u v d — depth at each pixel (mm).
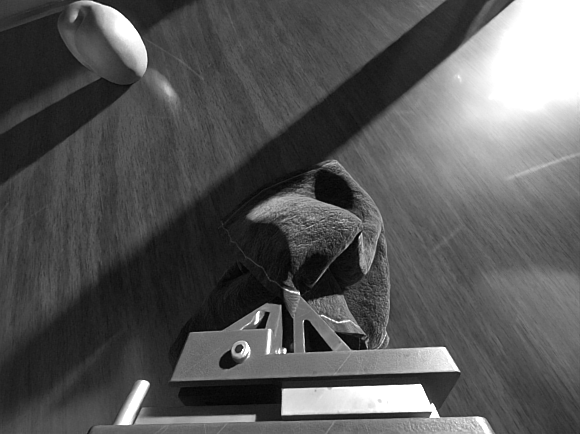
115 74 276
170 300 207
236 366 69
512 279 188
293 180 233
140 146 273
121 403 183
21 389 193
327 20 320
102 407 183
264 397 72
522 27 282
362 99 266
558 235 196
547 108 239
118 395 185
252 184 241
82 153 278
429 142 238
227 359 71
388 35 299
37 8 505
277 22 329
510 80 256
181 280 213
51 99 317
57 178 268
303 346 97
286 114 269
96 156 274
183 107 288
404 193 222
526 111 240
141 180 256
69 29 253
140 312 206
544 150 224
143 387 71
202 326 169
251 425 56
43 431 181
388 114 256
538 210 205
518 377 165
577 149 221
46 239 241
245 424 56
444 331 179
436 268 196
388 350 69
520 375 166
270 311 107
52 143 288
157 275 216
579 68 253
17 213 256
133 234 234
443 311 184
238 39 324
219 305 163
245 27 332
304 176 232
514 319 178
